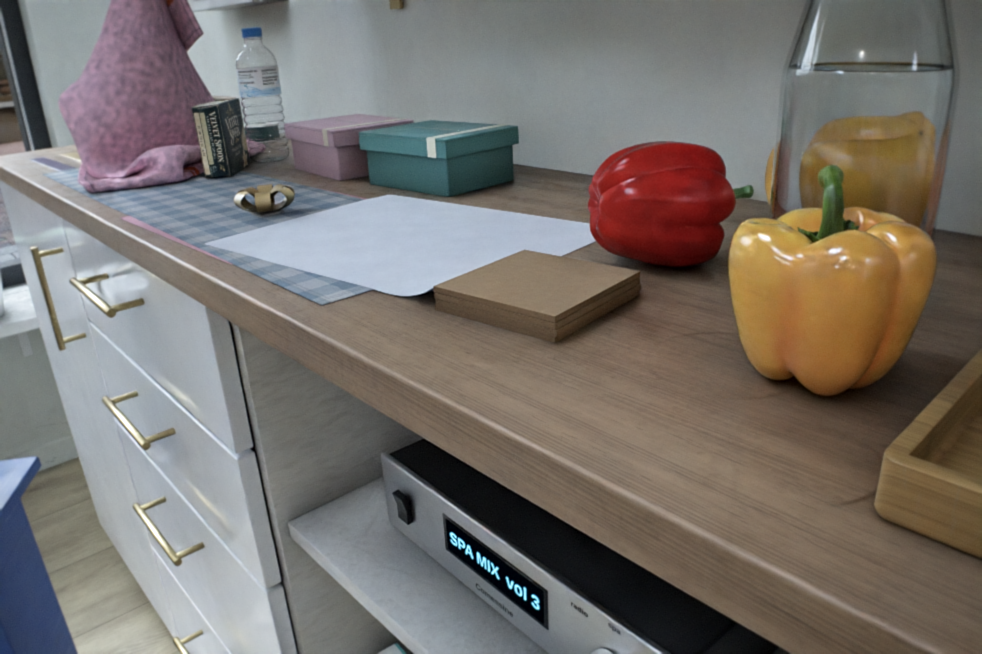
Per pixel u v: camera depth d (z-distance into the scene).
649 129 0.751
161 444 0.866
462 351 0.392
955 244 0.527
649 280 0.483
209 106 0.874
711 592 0.249
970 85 0.524
